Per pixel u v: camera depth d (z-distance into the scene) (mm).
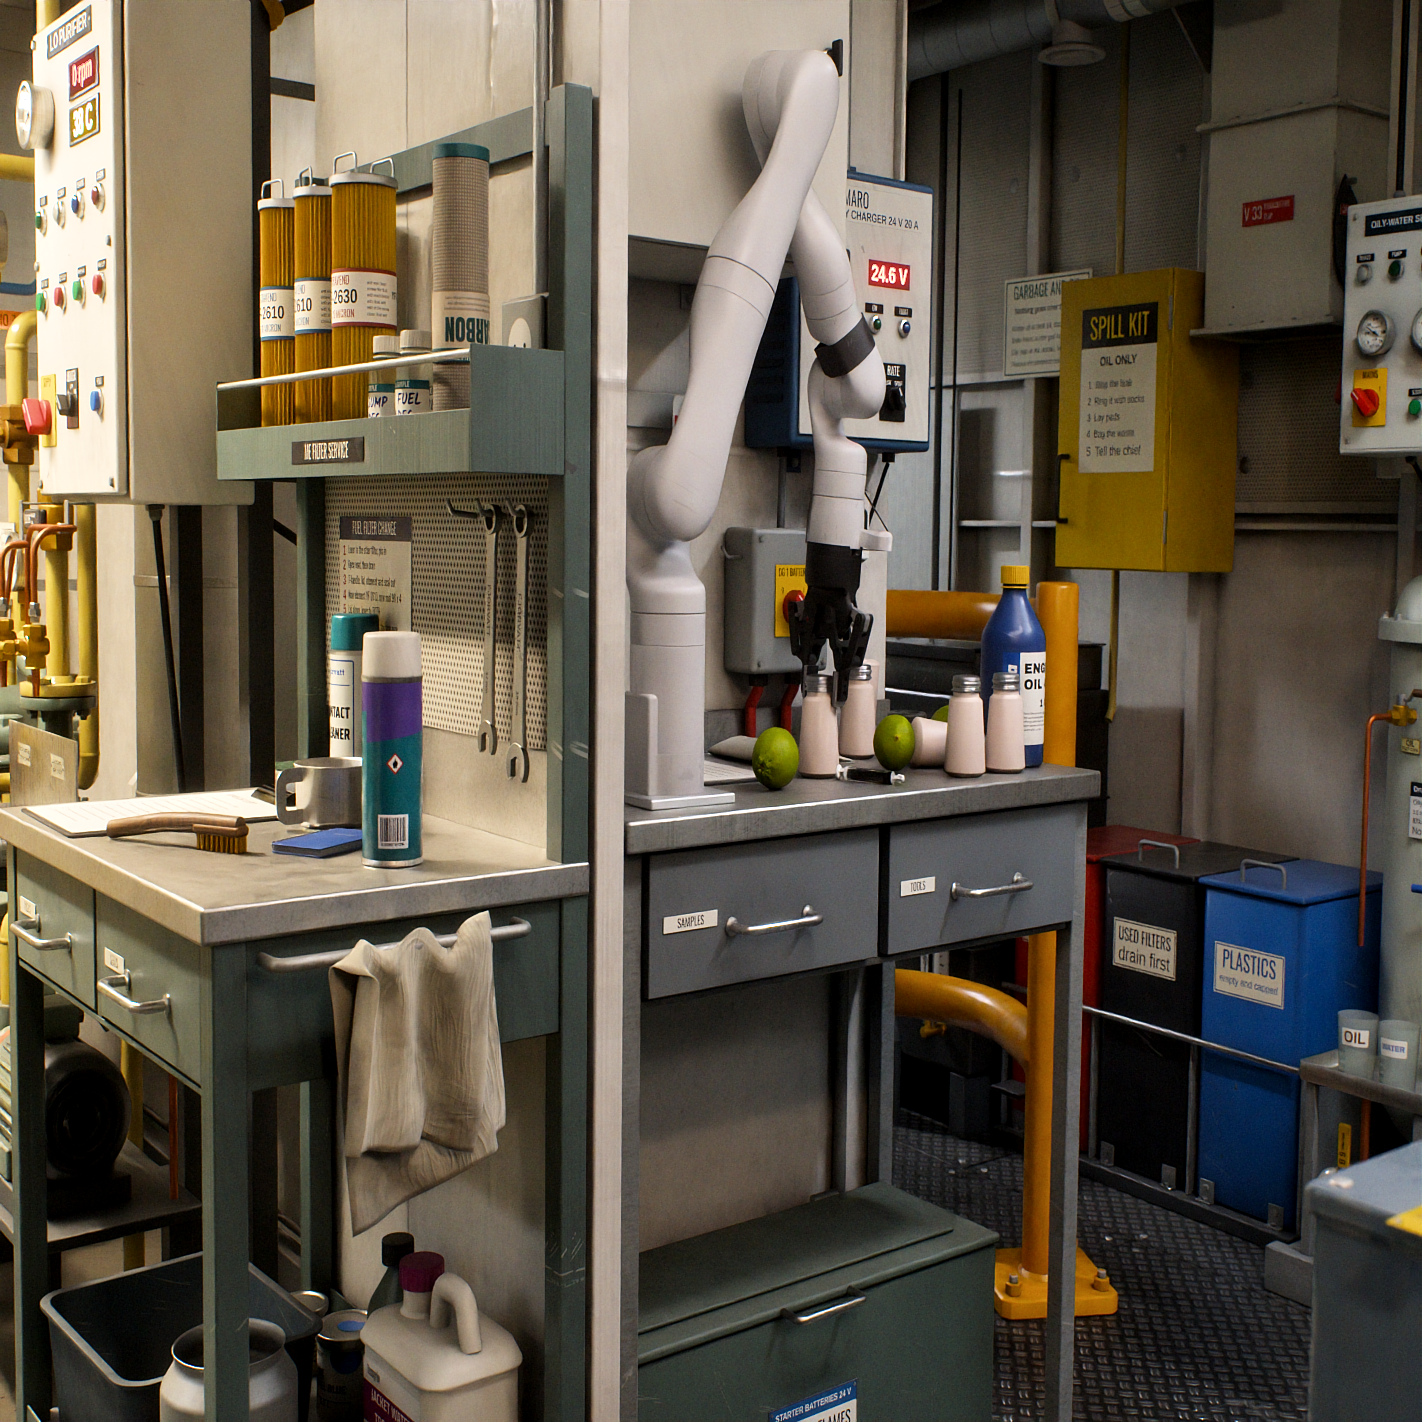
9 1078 2509
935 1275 2500
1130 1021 3814
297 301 2204
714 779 2260
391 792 1853
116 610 3930
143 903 1775
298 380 2139
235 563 3005
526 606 1957
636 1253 2021
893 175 2745
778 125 2085
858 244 2550
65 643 2747
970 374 4809
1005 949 4180
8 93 4044
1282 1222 3537
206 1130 1688
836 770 2309
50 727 2744
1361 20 3637
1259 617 4129
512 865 1886
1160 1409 2879
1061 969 2479
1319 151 3639
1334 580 3967
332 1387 2246
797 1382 2346
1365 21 3646
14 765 2613
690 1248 2481
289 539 2859
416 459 1897
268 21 2477
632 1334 2024
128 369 2367
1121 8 3747
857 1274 2421
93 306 2419
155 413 2387
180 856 1904
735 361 2062
